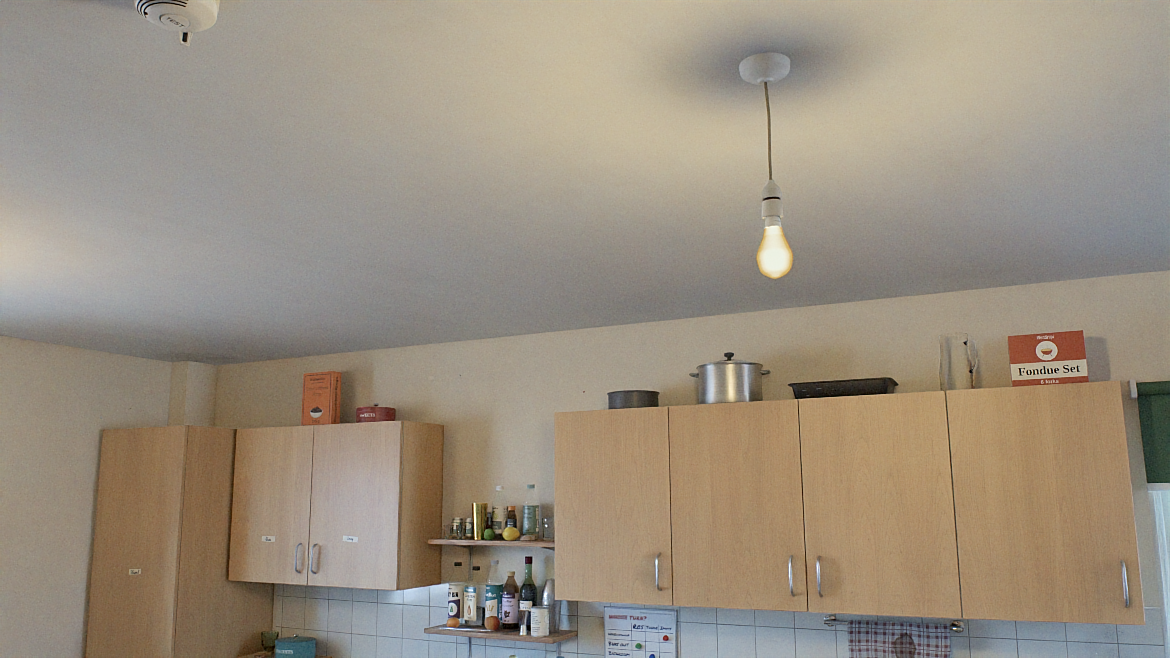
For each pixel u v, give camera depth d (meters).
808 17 1.305
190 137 1.723
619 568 3.183
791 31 1.345
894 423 2.836
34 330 3.714
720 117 1.657
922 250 2.579
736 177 1.974
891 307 3.207
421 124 1.678
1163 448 2.735
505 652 3.689
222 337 3.914
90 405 4.186
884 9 1.282
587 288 3.033
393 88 1.527
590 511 3.271
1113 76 1.486
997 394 2.711
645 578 3.133
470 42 1.373
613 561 3.198
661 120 1.669
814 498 2.913
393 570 3.629
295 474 3.955
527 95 1.560
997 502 2.662
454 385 4.025
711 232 2.391
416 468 3.800
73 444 4.089
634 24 1.324
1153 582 2.706
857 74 1.485
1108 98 1.572
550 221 2.285
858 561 2.818
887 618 3.041
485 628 3.631
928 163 1.892
